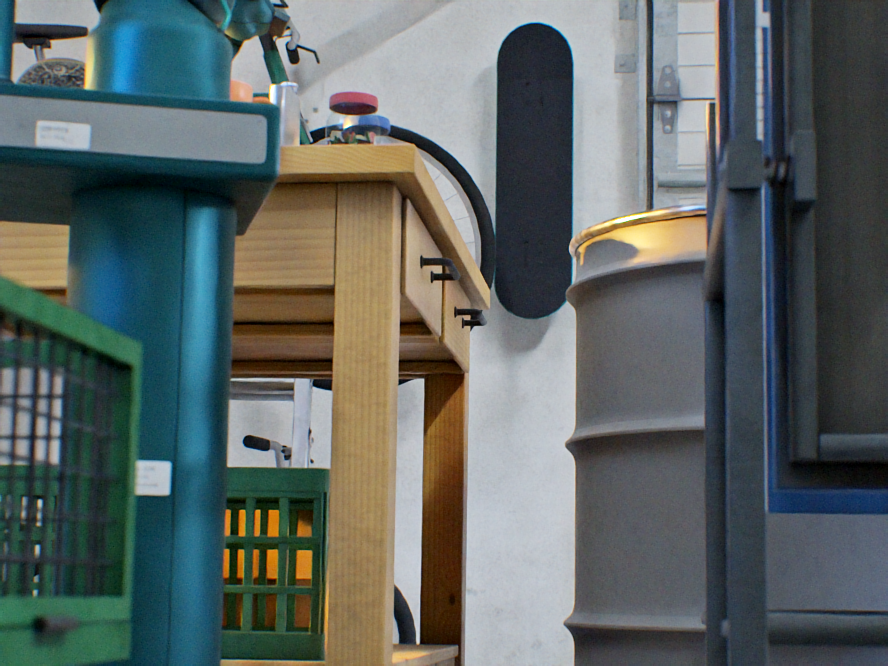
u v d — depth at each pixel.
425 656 2.410
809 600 2.243
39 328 1.059
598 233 2.495
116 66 1.754
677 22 4.445
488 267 4.110
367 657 2.004
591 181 4.470
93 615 1.137
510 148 4.408
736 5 1.429
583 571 2.484
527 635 4.316
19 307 1.003
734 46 1.424
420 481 4.404
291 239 2.092
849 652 2.234
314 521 2.129
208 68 1.777
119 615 1.193
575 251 2.635
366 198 2.086
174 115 1.663
